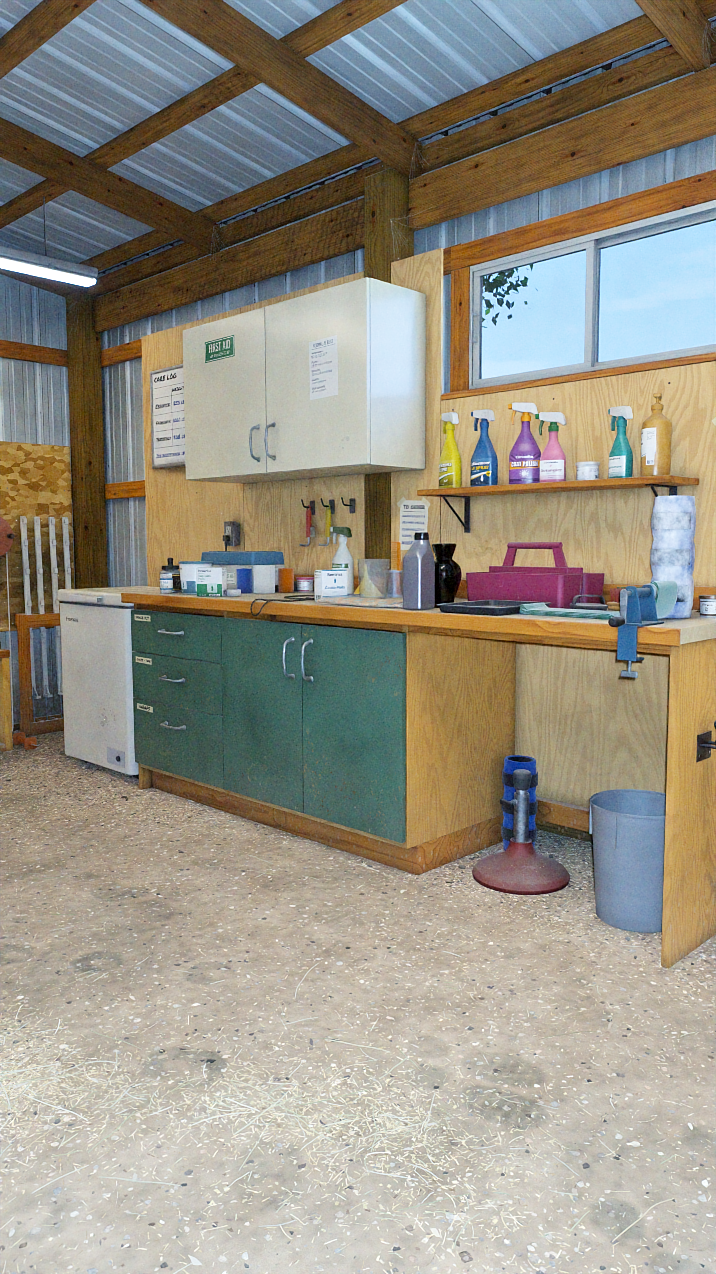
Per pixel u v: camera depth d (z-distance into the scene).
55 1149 1.588
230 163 3.891
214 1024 1.999
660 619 2.376
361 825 2.946
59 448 5.219
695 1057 1.864
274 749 3.230
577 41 2.906
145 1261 1.340
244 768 3.360
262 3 2.873
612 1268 1.323
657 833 2.409
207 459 3.847
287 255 4.022
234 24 2.850
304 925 2.519
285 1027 1.986
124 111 3.564
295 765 3.156
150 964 2.286
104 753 4.132
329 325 3.280
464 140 3.361
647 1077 1.794
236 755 3.389
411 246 3.551
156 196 4.137
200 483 4.424
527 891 2.720
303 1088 1.763
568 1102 1.715
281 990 2.151
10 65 3.268
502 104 3.279
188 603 3.483
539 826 3.347
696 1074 1.804
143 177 4.084
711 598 2.410
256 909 2.630
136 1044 1.919
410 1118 1.670
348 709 2.950
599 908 2.540
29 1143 1.604
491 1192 1.479
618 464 2.746
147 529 4.780
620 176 2.987
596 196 3.050
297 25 2.960
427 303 3.362
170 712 3.678
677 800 2.220
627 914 2.461
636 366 2.800
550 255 3.153
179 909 2.631
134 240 4.734
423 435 3.402
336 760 3.007
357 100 3.245
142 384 5.038
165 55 3.188
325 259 3.897
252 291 4.325
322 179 3.942
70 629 4.272
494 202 3.254
